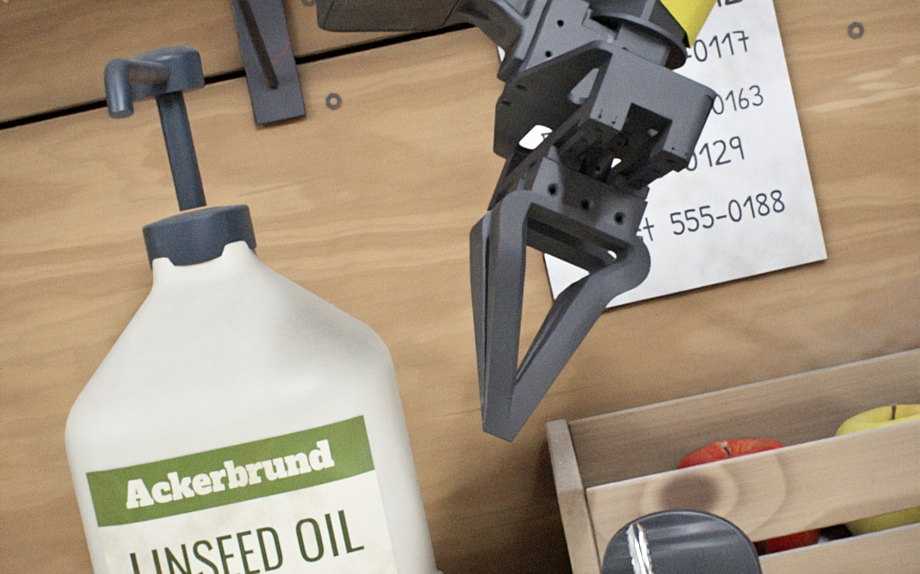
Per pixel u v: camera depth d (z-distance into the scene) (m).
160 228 0.765
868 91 0.930
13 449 0.968
